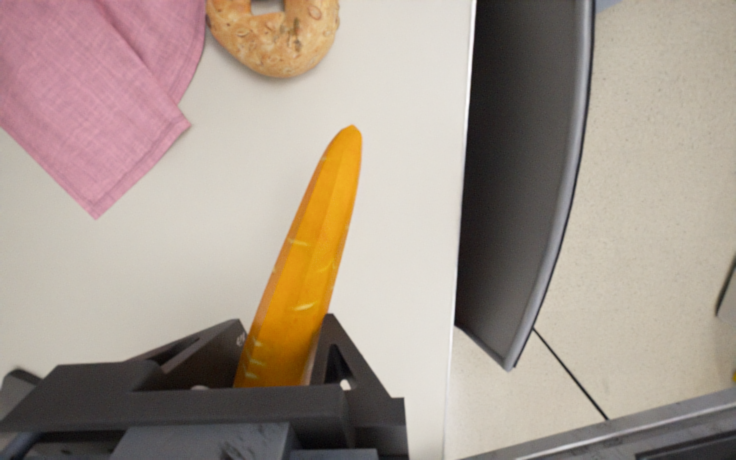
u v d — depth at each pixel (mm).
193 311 281
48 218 257
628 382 1196
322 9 179
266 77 217
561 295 1089
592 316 1111
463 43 206
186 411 68
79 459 69
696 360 1153
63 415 70
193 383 96
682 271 1044
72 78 211
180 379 90
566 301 1096
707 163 931
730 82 862
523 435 1302
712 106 882
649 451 257
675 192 962
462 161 232
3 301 285
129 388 75
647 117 898
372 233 250
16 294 282
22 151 240
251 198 245
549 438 307
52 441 75
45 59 205
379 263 259
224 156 235
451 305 269
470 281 301
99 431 76
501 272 251
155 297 277
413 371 293
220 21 185
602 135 918
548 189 201
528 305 211
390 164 232
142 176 241
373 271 261
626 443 278
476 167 298
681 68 855
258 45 184
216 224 253
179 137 232
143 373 78
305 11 177
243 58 193
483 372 1207
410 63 211
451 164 231
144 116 219
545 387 1218
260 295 273
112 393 74
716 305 1079
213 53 213
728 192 956
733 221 984
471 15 201
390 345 284
